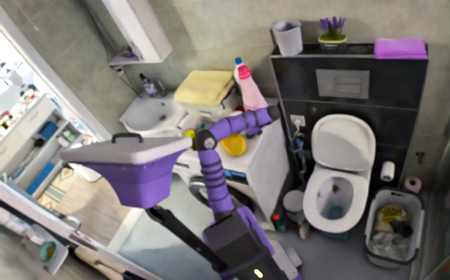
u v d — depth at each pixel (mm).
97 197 2958
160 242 2309
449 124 1288
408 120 1278
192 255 2130
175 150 691
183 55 1821
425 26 994
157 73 2118
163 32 1704
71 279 802
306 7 1189
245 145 1500
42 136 3365
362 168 1592
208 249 1119
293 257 1728
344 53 1188
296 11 1227
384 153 1542
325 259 1768
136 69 2201
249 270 1045
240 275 1042
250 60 1601
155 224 2452
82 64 1903
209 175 1134
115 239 2486
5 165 2904
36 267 668
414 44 1012
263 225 2015
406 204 1634
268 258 1044
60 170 3568
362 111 1379
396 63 1082
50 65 1702
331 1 1114
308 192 1668
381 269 1593
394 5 996
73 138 3708
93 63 1978
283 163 1940
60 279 713
